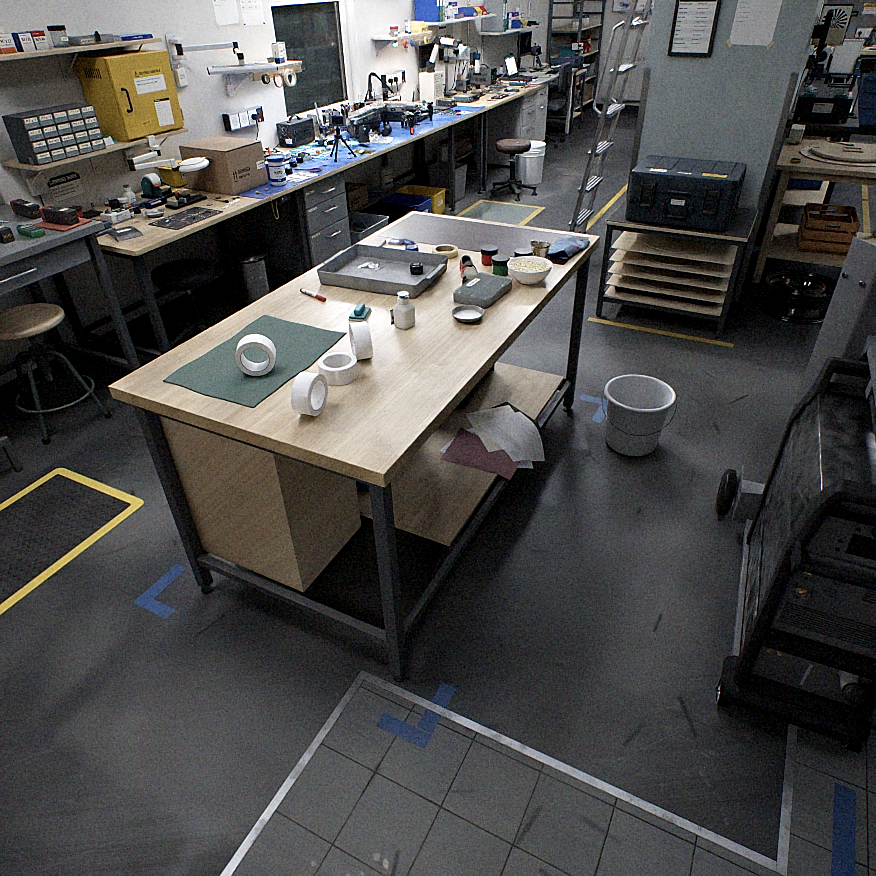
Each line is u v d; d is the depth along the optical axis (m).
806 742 1.812
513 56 7.263
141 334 3.982
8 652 2.116
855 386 1.827
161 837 1.650
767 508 2.018
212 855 1.614
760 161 3.675
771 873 1.554
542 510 2.610
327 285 2.347
